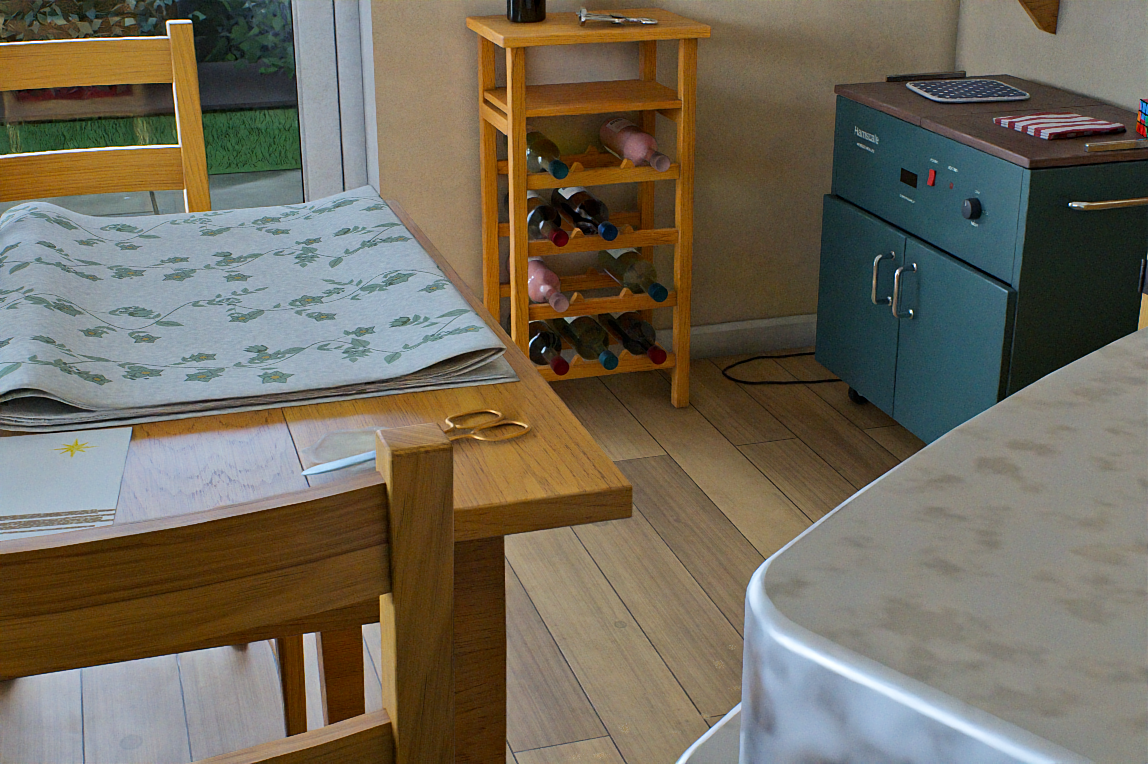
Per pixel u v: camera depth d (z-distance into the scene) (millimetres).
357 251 1663
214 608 727
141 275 1617
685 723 2189
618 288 3483
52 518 1100
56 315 1433
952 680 486
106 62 2089
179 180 2144
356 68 3283
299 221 1814
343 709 2039
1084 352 2658
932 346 2830
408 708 803
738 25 3357
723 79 3389
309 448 1215
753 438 3147
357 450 1213
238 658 2357
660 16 3143
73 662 708
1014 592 538
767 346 3632
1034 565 557
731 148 3450
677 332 3241
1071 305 2616
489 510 1123
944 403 2811
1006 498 609
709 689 2272
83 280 1571
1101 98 3043
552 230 3056
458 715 1240
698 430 3187
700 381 3449
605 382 3445
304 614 749
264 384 1307
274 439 1234
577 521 1148
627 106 3040
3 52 2043
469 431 1248
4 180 2079
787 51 3411
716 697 2252
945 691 480
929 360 2846
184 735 2165
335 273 1619
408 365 1339
